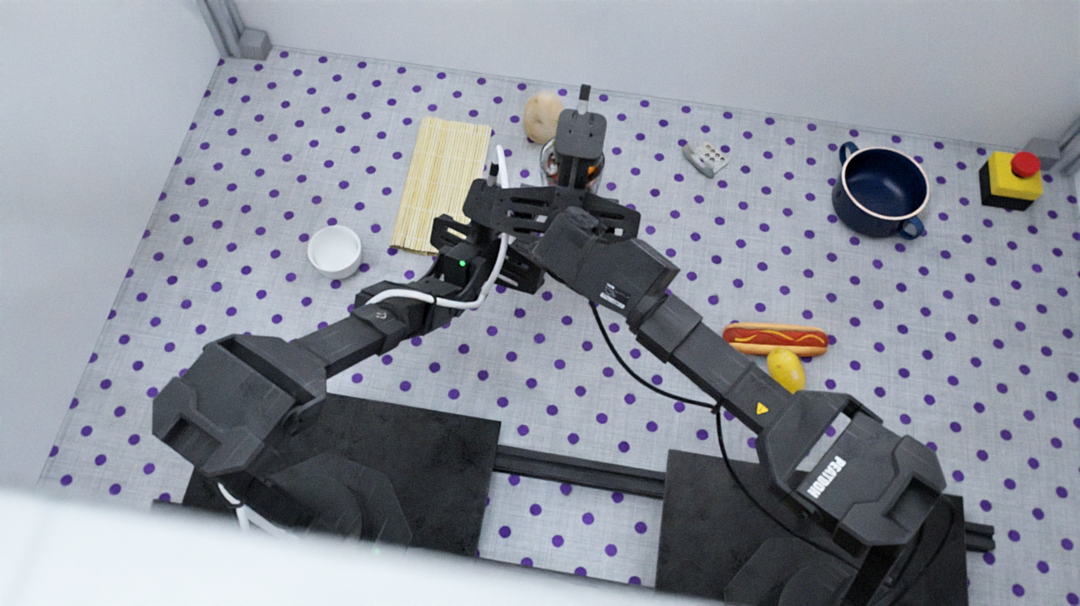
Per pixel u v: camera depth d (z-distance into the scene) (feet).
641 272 2.318
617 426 3.740
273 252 4.120
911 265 4.115
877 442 2.154
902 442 2.129
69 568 0.271
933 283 4.072
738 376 2.259
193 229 4.175
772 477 2.140
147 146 4.071
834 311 4.000
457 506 3.458
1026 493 3.617
